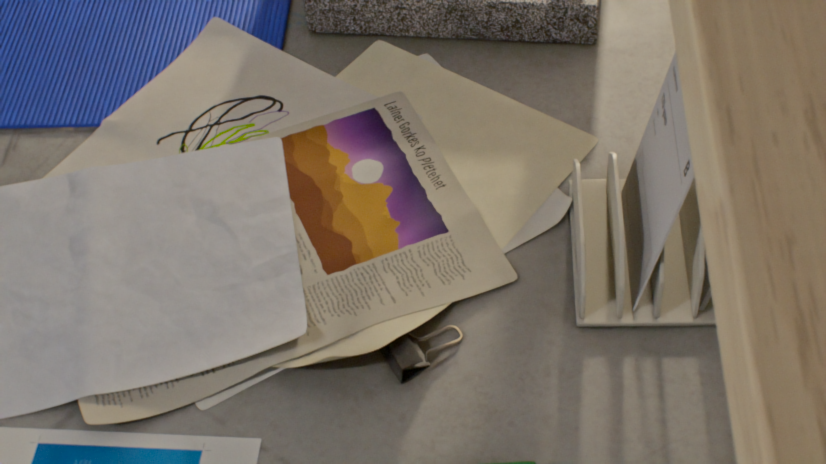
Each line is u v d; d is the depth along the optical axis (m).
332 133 0.925
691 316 0.789
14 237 0.878
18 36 1.024
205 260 0.849
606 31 0.985
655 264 0.783
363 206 0.875
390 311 0.804
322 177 0.894
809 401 0.171
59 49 1.009
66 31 1.024
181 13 1.030
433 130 0.922
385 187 0.886
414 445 0.747
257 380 0.785
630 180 0.839
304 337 0.799
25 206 0.897
